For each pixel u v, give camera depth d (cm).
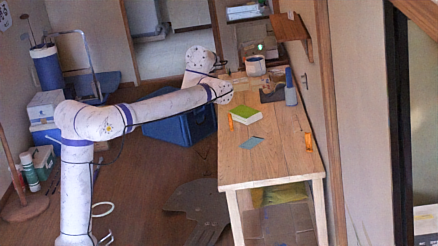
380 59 151.8
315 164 288.9
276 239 331.9
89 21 630.9
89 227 229.9
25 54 548.2
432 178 315.0
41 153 497.3
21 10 553.9
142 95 631.6
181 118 492.4
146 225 404.2
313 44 264.9
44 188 474.2
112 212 426.0
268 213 356.2
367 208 204.8
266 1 618.4
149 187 450.8
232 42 642.9
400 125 155.1
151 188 449.0
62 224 229.4
